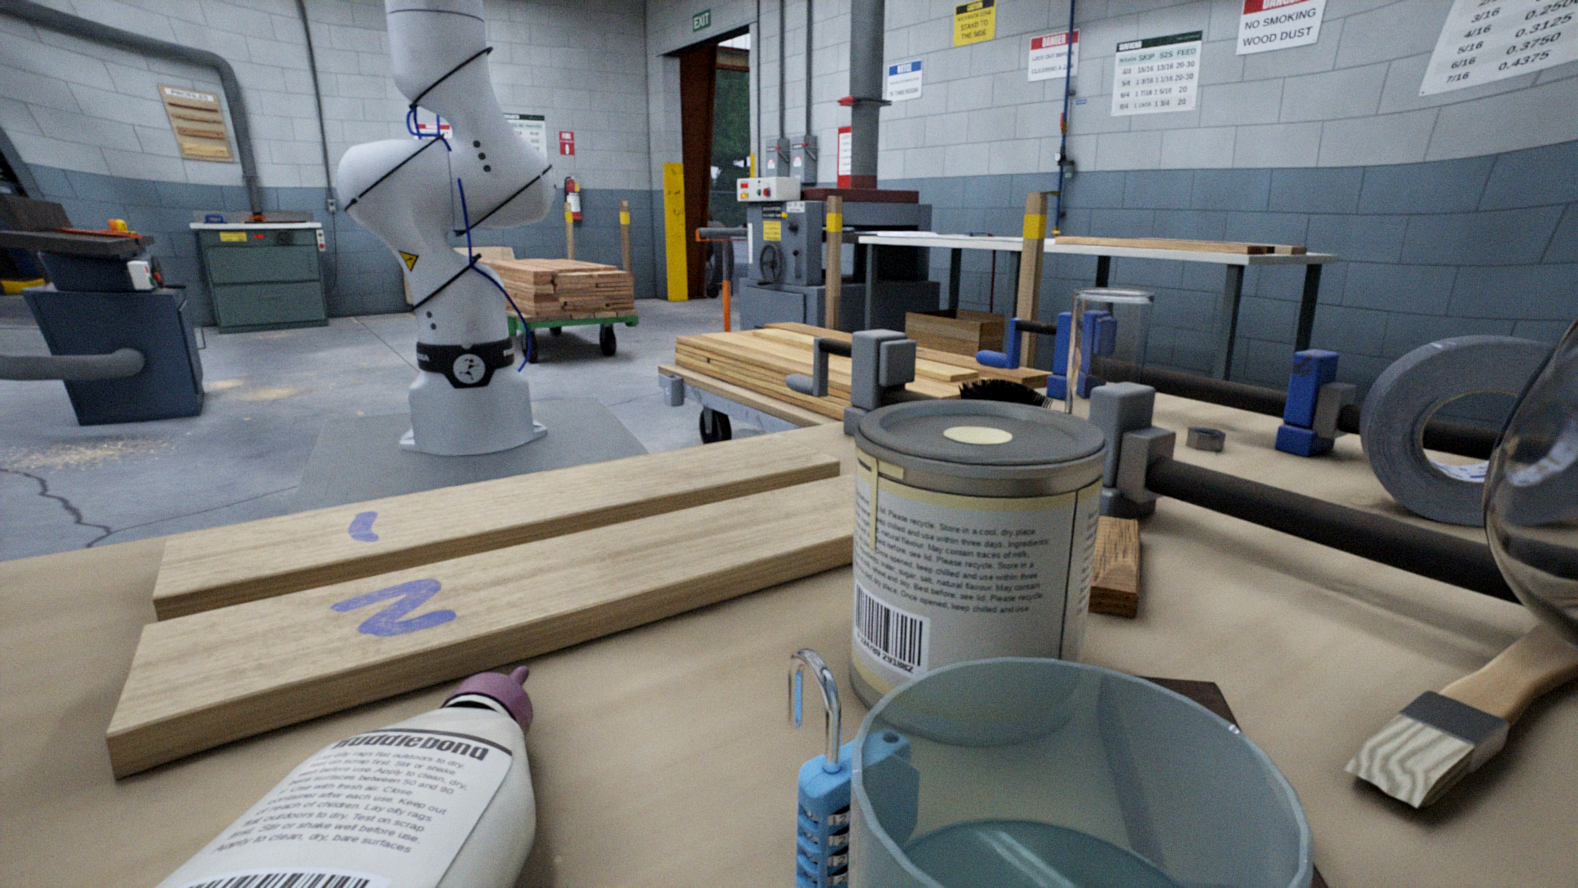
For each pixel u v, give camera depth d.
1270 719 0.359
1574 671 0.393
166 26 6.538
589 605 0.419
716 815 0.301
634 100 8.805
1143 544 0.556
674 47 8.220
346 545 0.488
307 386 4.581
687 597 0.452
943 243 3.519
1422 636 0.432
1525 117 3.028
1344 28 3.386
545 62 8.178
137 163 6.588
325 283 7.520
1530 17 3.020
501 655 0.396
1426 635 0.433
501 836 0.235
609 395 4.402
